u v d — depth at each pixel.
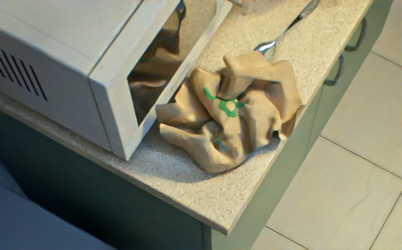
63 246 1.662
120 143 1.200
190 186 1.270
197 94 1.315
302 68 1.335
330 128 2.300
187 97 1.287
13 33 1.041
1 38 1.069
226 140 1.246
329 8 1.371
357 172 2.260
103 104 1.085
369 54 2.374
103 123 1.160
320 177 2.254
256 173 1.278
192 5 1.189
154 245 1.688
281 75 1.275
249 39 1.351
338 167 2.264
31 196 1.943
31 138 1.440
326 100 1.873
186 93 1.291
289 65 1.283
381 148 2.283
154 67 1.177
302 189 2.242
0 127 1.491
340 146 2.283
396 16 2.414
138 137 1.252
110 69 1.030
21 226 1.674
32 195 1.924
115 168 1.281
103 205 1.610
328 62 1.340
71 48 1.036
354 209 2.227
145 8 1.057
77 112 1.178
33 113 1.304
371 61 2.367
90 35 1.042
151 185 1.269
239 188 1.270
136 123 1.208
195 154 1.250
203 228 1.364
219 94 1.288
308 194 2.238
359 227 2.211
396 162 2.271
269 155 1.288
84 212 1.773
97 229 1.867
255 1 1.373
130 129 1.197
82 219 1.857
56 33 1.042
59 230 1.672
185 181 1.272
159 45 1.148
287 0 1.374
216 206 1.260
